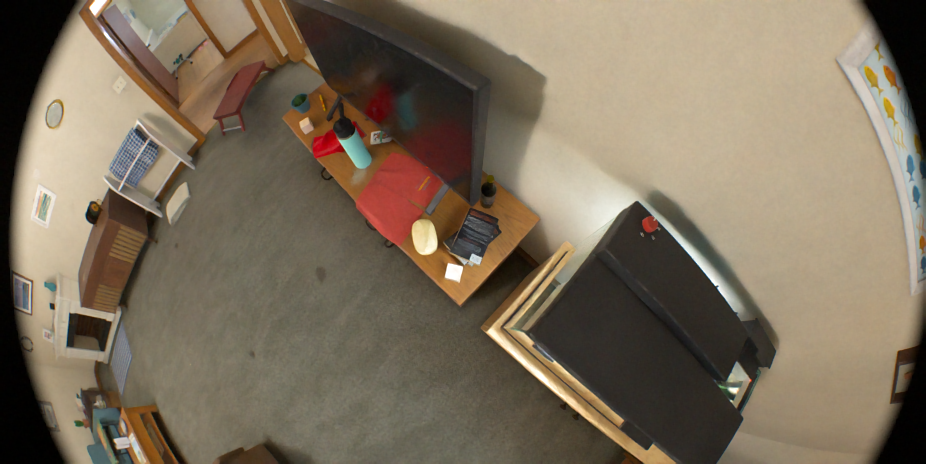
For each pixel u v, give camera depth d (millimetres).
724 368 384
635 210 464
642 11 276
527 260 1580
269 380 1371
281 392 1357
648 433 384
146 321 1380
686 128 376
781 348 419
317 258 1582
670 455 369
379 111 910
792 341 372
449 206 1075
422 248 957
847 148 112
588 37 388
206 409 1256
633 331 436
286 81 1992
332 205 1671
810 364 319
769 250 355
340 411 1351
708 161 381
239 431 1246
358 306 1516
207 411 1253
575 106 549
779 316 394
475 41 590
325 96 1231
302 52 2018
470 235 978
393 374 1423
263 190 1701
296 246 1599
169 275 1509
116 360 1192
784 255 323
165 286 1482
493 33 532
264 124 1862
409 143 949
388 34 502
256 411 1304
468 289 997
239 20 1948
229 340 1419
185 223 1631
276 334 1452
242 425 1262
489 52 593
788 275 330
